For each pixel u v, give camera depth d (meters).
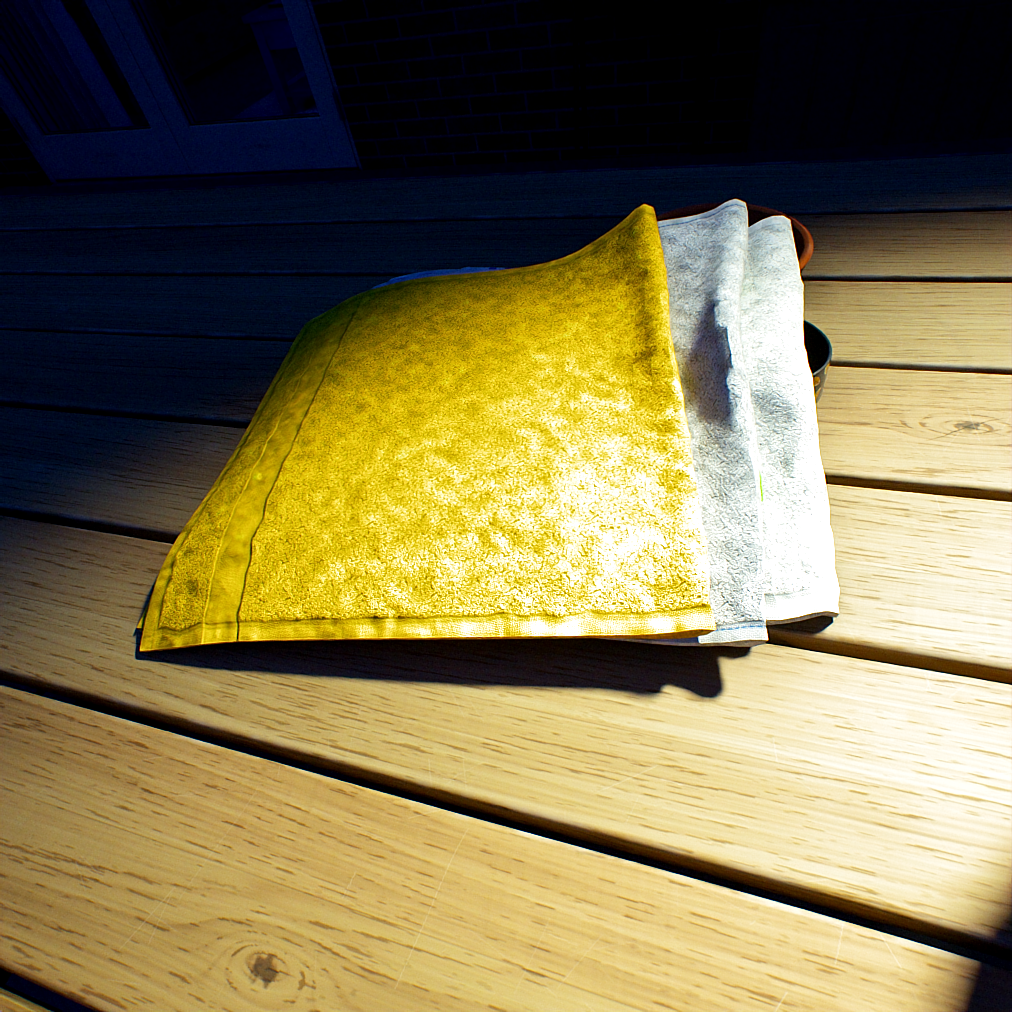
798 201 0.492
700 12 1.952
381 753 0.255
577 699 0.257
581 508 0.279
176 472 0.393
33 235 0.713
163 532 0.361
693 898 0.205
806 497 0.285
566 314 0.380
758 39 1.665
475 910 0.213
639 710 0.250
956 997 0.180
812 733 0.233
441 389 0.351
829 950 0.191
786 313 0.333
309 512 0.305
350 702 0.272
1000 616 0.250
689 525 0.258
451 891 0.218
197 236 0.636
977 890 0.195
